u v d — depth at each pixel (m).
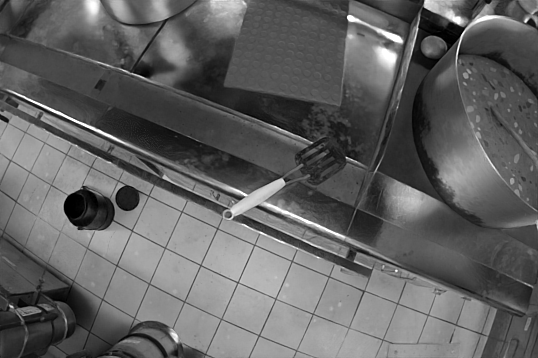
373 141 0.807
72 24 0.904
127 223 1.661
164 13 0.867
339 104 0.825
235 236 1.652
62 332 1.056
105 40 0.883
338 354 1.510
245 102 0.829
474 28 0.658
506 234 0.751
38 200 1.685
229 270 1.611
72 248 1.625
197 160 0.793
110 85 0.877
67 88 0.845
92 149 0.774
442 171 0.706
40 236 1.636
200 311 1.561
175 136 0.807
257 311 1.564
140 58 0.875
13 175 1.721
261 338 1.532
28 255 1.609
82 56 0.871
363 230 0.755
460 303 1.559
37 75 0.893
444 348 1.490
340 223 0.759
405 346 1.501
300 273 1.609
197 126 0.845
